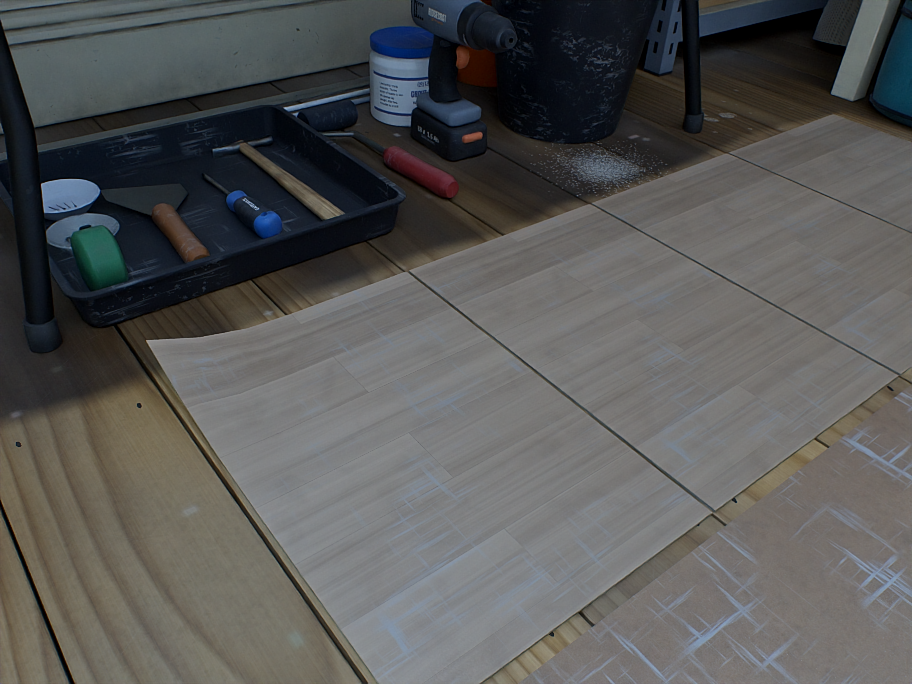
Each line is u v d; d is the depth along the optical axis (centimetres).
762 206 108.2
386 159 111.5
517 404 73.8
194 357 75.0
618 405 74.2
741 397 75.9
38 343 76.4
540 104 119.0
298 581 57.9
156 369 76.1
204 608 55.7
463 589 57.5
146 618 54.9
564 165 116.7
